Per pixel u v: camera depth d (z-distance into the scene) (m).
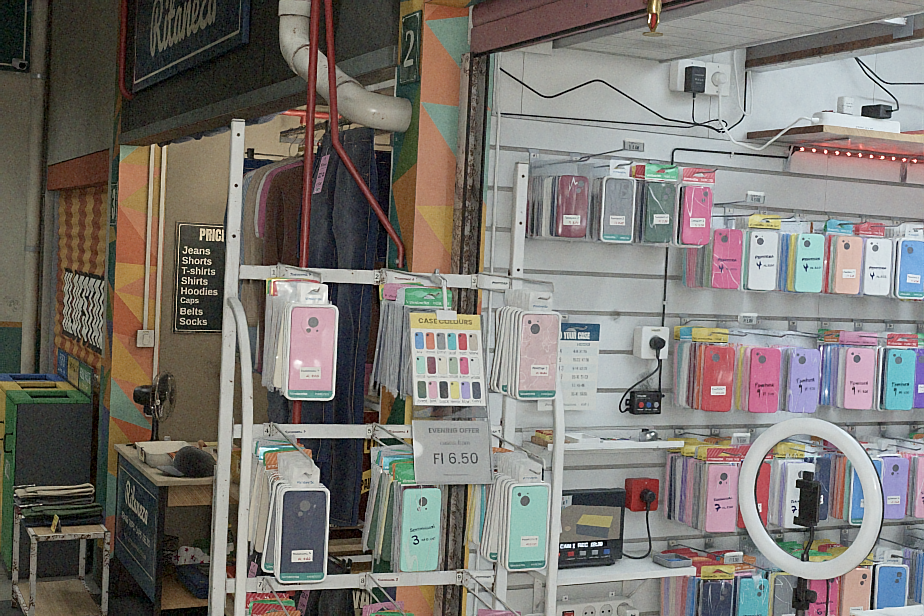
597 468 3.293
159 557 5.562
